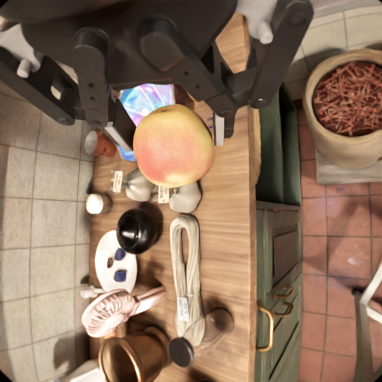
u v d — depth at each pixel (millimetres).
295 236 950
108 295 422
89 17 71
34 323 623
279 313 697
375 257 962
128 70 96
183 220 522
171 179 154
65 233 735
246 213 462
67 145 756
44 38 76
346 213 1056
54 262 697
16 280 598
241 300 450
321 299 1077
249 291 444
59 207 724
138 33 77
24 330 595
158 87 578
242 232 463
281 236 749
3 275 570
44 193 686
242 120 486
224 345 459
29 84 98
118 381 481
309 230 1148
